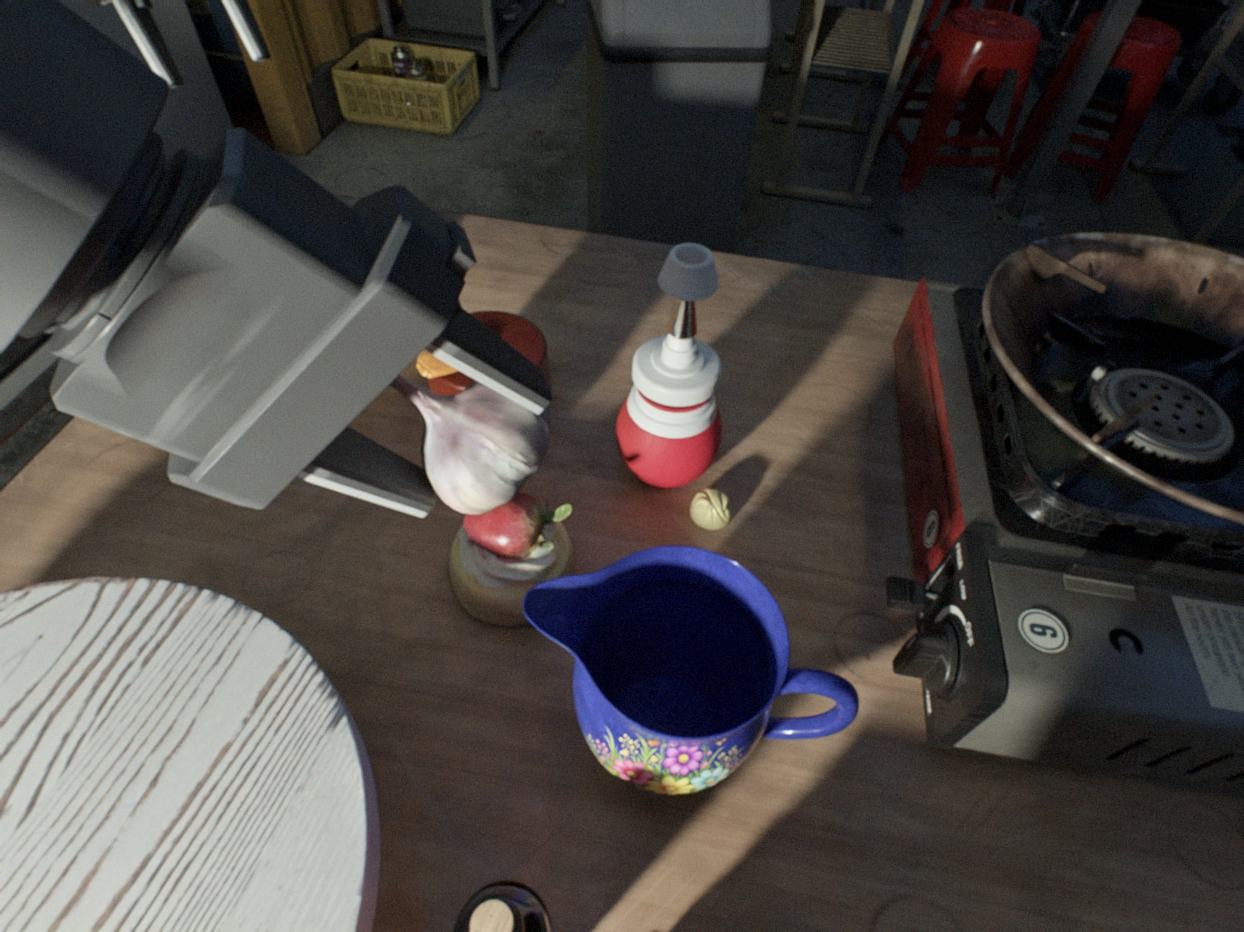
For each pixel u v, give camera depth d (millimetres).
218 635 337
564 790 382
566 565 435
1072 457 453
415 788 379
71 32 151
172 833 282
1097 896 364
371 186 2197
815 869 364
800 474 537
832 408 585
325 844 283
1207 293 503
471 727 401
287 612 440
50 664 323
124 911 265
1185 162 2624
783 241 2127
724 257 718
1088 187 2469
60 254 147
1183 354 528
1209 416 458
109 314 167
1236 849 382
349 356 202
